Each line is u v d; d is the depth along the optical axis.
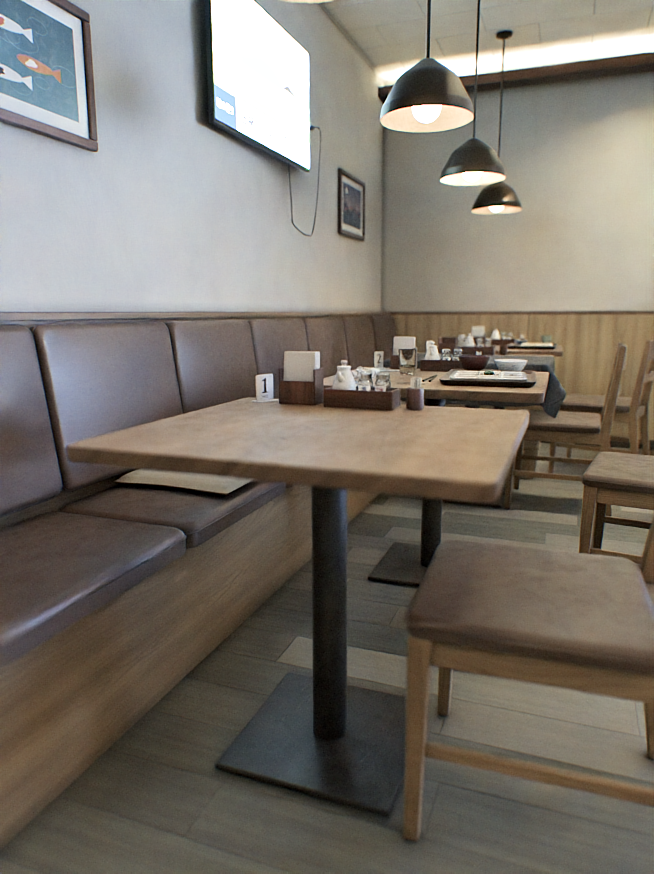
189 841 1.175
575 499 3.307
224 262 2.728
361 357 4.081
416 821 1.159
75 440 1.746
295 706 1.547
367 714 1.516
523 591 1.177
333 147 3.823
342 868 1.117
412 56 4.224
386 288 4.940
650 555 1.309
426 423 1.350
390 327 4.788
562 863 1.126
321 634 1.381
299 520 2.388
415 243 4.802
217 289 2.689
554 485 3.575
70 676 1.299
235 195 2.779
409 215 4.781
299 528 2.393
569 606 1.120
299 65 3.139
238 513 1.825
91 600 1.269
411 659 1.104
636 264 4.314
